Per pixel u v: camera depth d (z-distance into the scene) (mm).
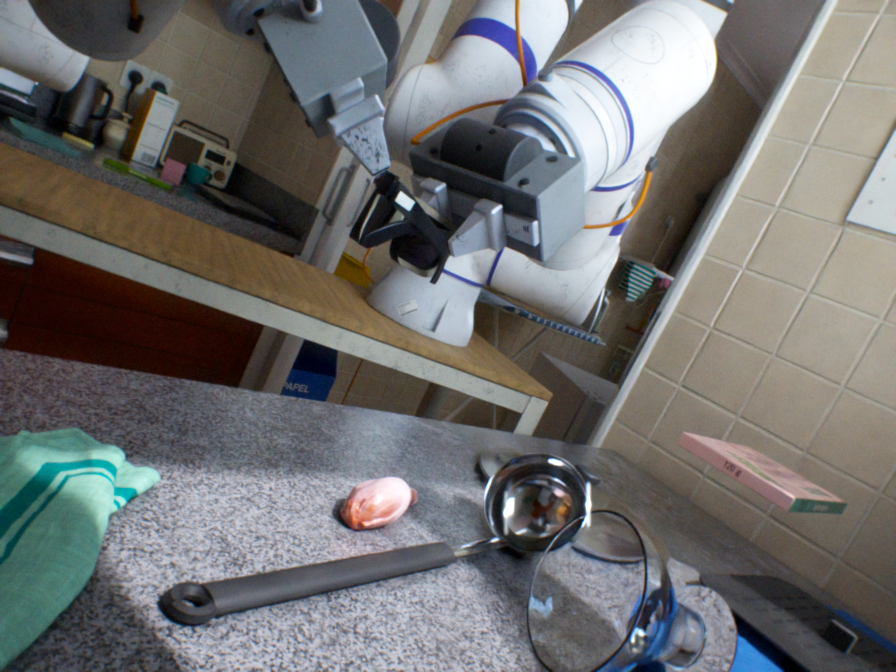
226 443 500
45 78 927
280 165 2058
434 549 462
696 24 555
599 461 974
